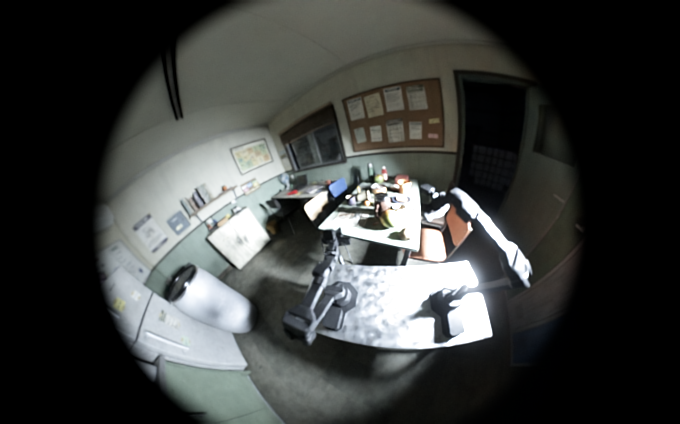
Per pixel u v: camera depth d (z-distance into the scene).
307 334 0.233
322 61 0.646
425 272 0.581
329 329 0.471
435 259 0.752
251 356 0.616
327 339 0.789
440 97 0.622
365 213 1.004
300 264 1.640
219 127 1.069
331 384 0.443
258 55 0.325
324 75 0.927
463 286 0.319
